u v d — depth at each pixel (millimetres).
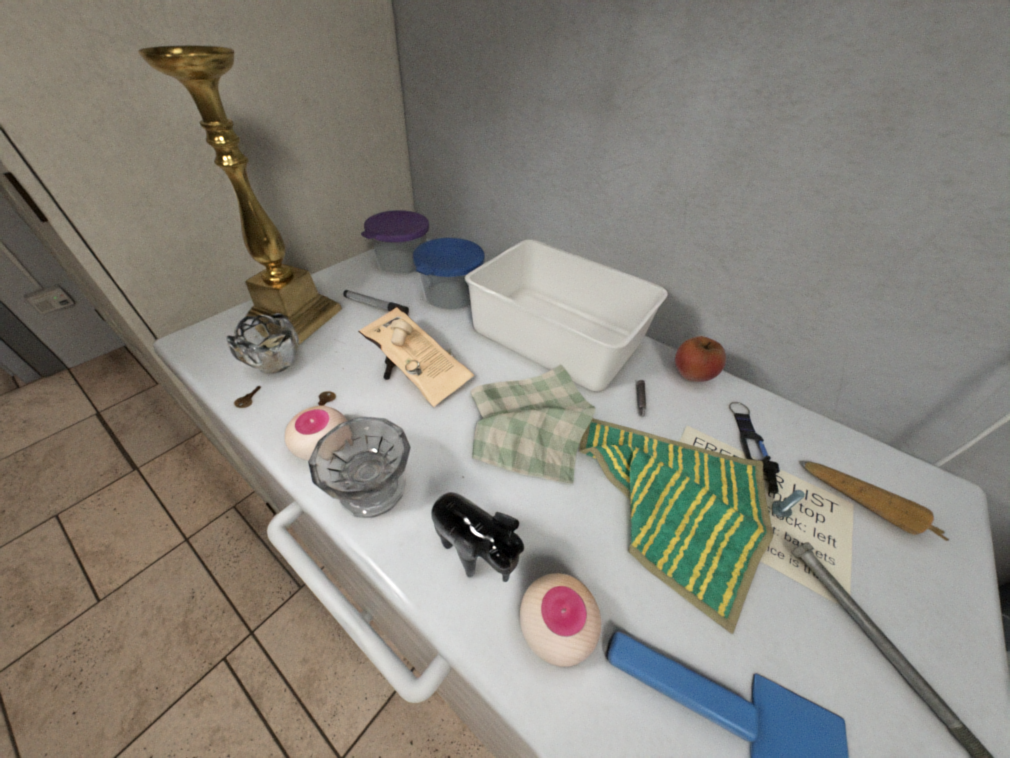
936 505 469
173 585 1133
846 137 461
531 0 590
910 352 531
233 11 568
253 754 894
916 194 450
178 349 603
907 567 414
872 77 424
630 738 309
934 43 388
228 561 1187
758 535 420
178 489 1344
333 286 745
